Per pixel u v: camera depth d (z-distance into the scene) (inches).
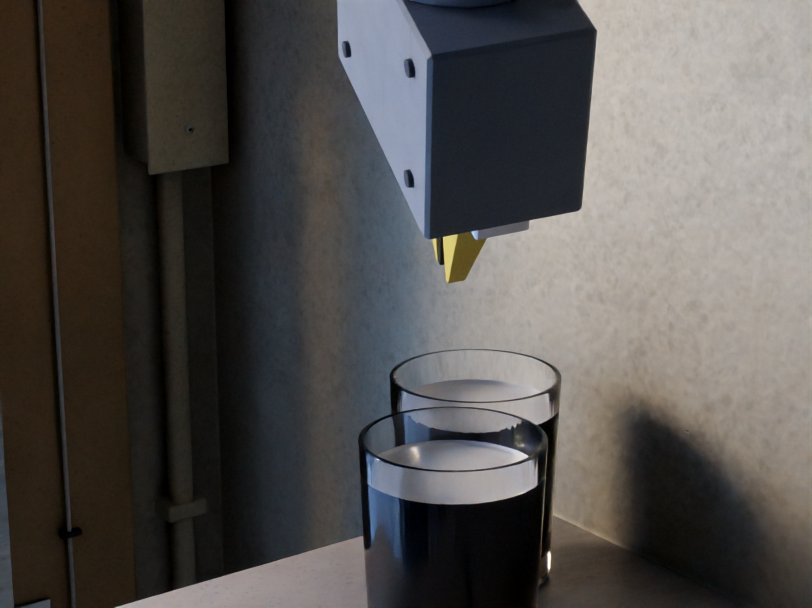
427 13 22.83
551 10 22.89
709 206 33.28
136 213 46.23
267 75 44.33
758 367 32.96
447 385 35.87
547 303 37.37
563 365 37.28
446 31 22.55
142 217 46.35
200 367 48.35
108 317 45.53
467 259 26.64
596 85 35.14
